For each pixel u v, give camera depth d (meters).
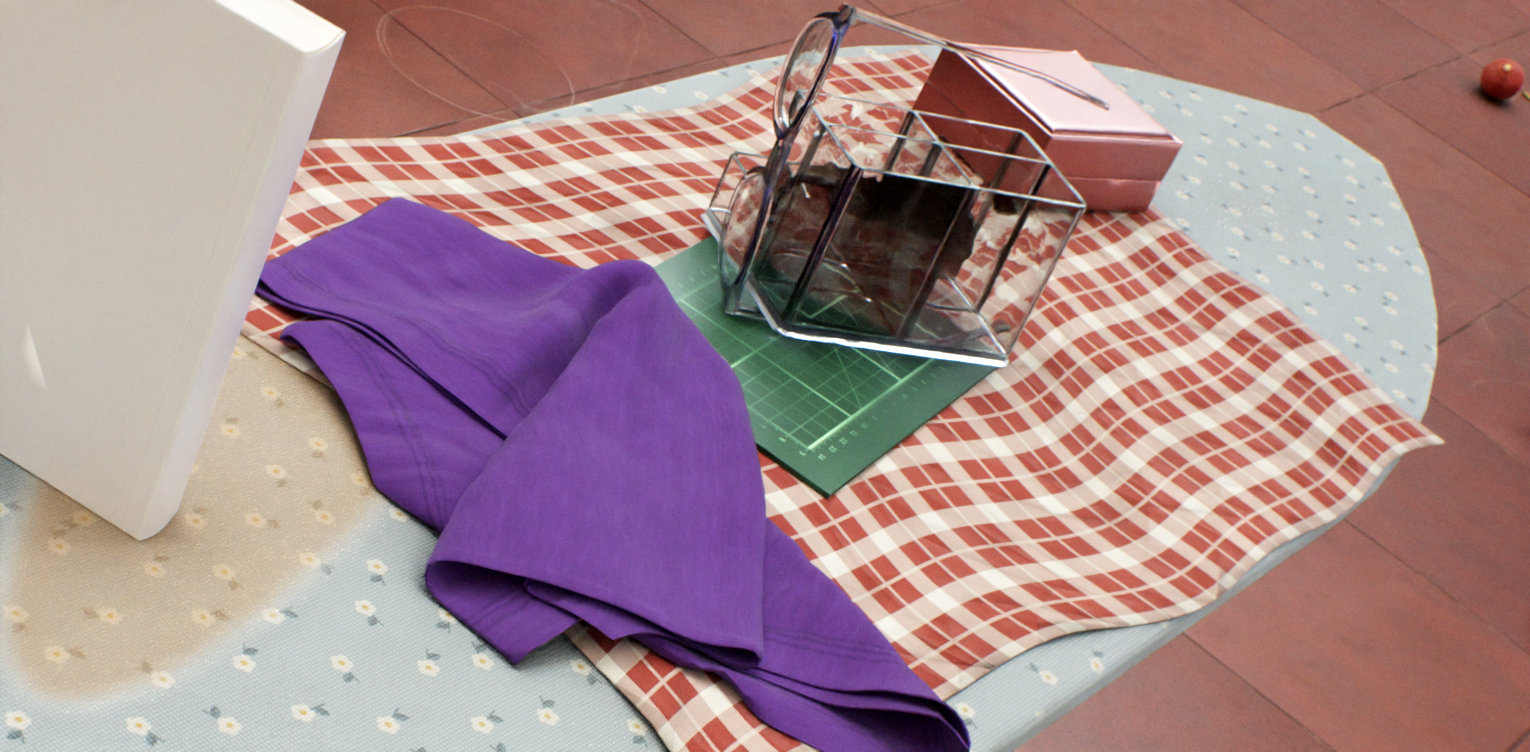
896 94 1.320
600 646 0.869
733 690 0.878
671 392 0.976
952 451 1.059
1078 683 0.962
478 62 3.142
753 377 1.042
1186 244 1.304
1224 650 2.693
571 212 1.102
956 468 1.049
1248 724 2.598
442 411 0.933
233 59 0.731
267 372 0.929
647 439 0.948
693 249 1.108
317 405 0.924
